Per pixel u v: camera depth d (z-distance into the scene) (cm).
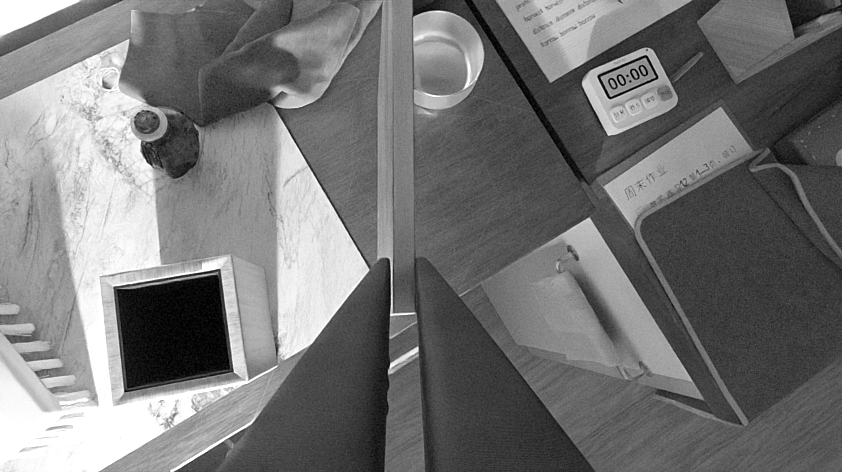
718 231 50.7
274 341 43.0
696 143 52.1
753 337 49.5
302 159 45.4
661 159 51.5
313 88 45.0
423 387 12.2
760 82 53.8
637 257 50.0
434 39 48.0
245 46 43.9
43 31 47.3
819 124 50.9
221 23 45.5
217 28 45.4
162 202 43.8
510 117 47.7
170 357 39.5
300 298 43.7
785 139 51.5
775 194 51.1
